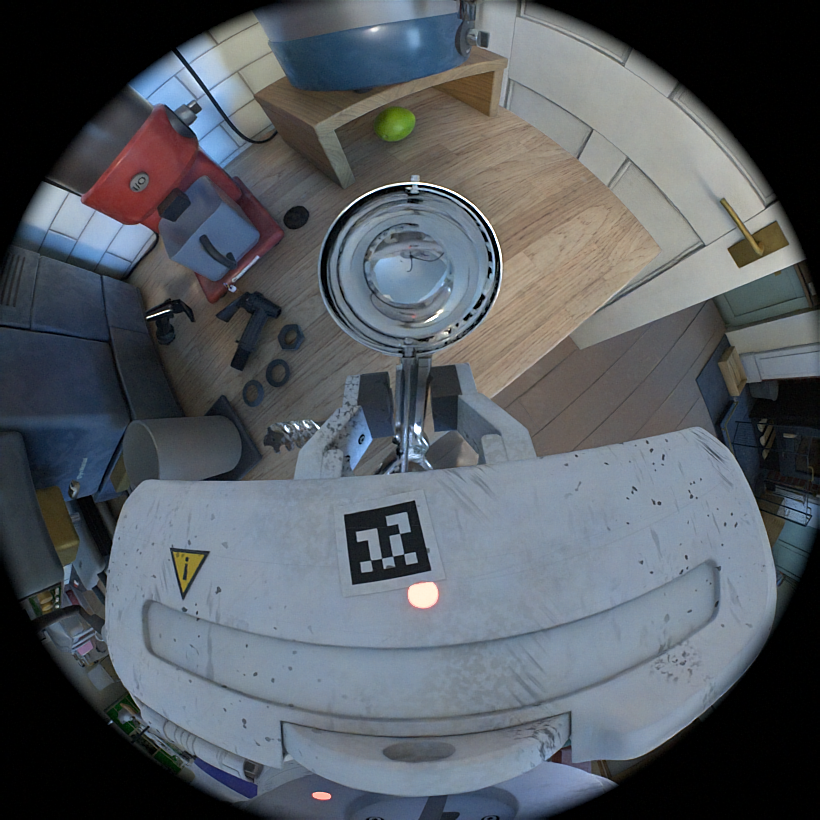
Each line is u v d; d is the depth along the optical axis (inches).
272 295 13.47
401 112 10.40
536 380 46.40
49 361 5.79
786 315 18.41
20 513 2.67
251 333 12.67
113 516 15.87
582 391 45.48
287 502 2.51
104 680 52.15
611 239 11.43
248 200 12.54
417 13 3.08
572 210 11.63
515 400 46.91
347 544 2.21
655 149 9.51
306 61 5.23
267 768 4.84
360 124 12.74
